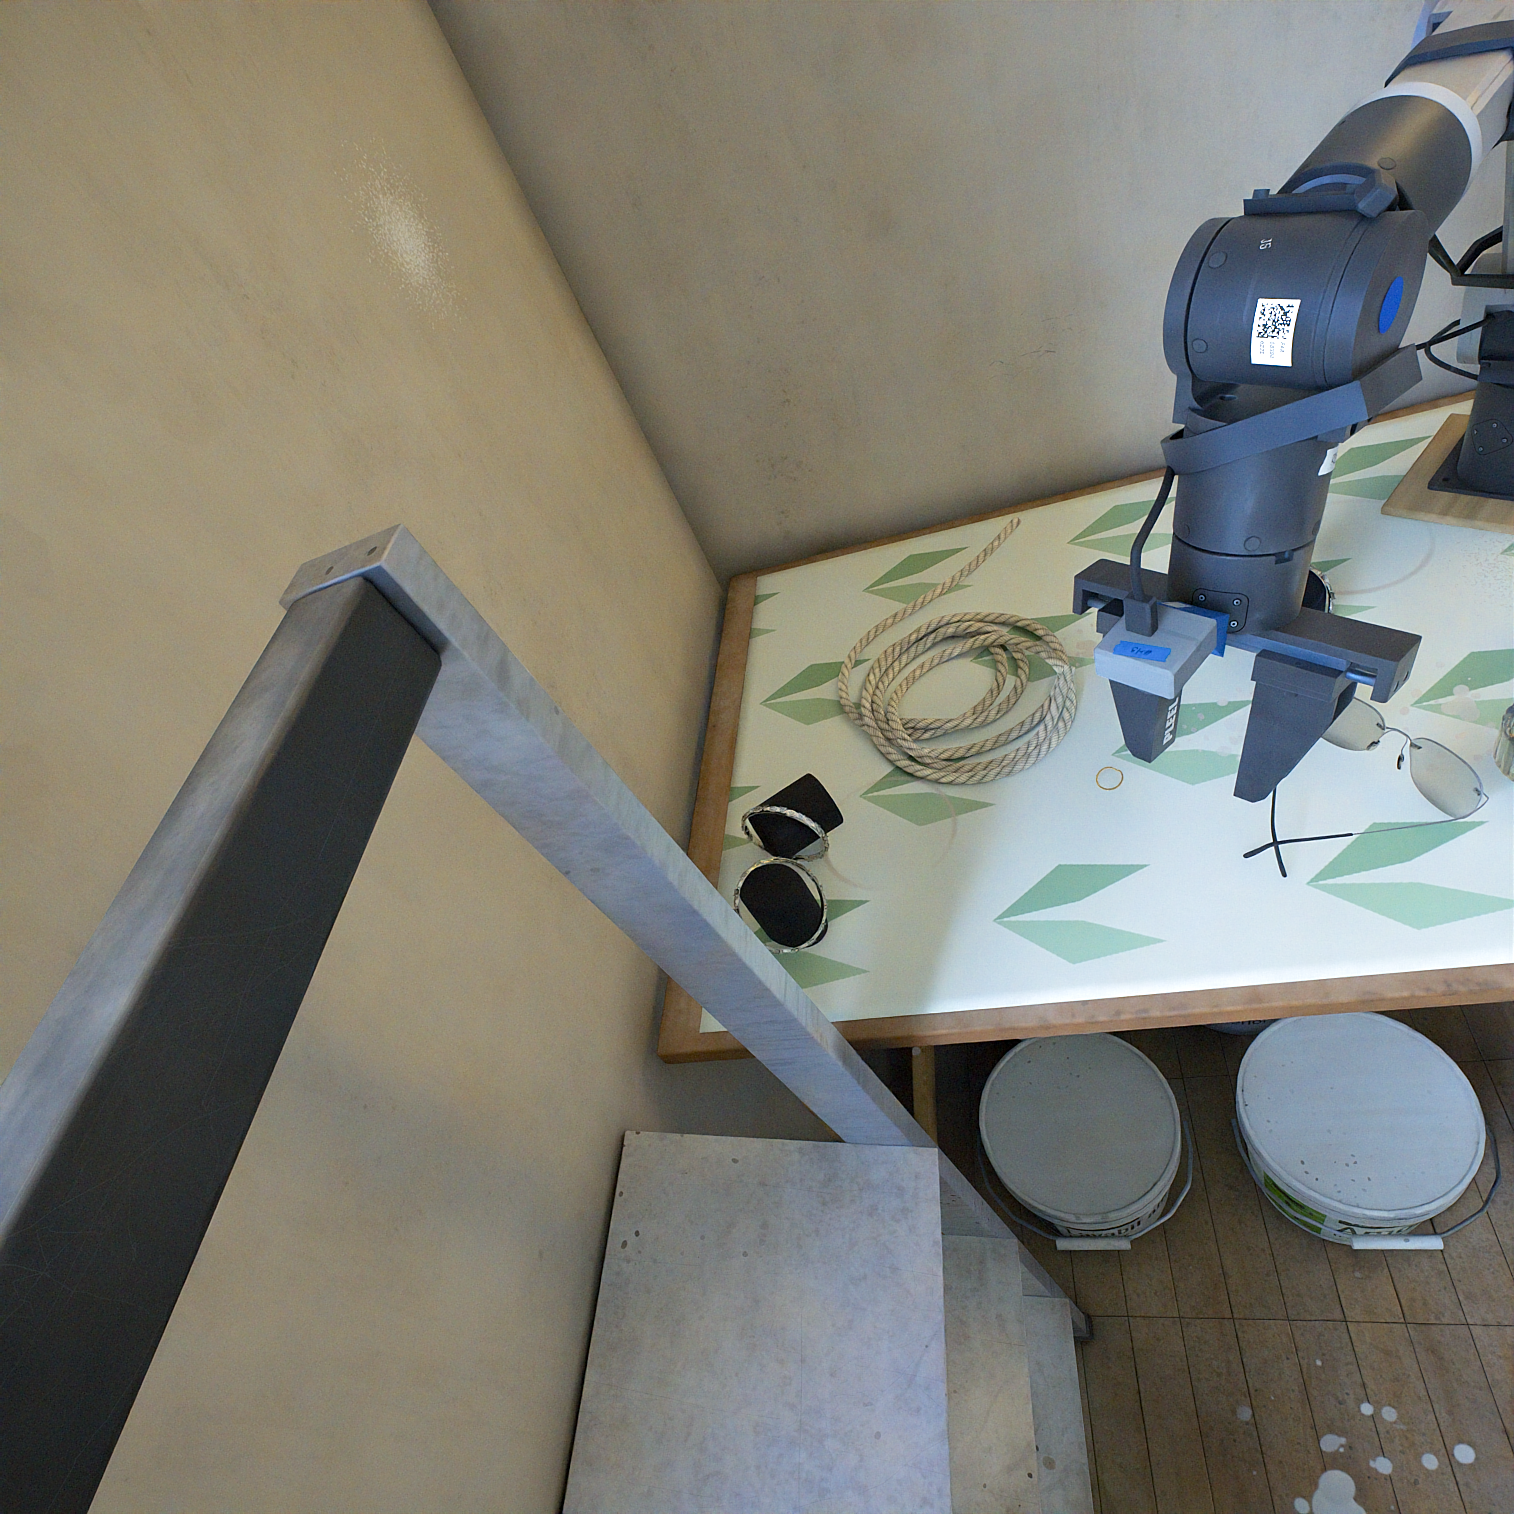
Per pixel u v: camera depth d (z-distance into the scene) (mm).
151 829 365
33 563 339
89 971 200
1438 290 760
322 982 433
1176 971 588
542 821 369
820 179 733
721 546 1019
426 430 581
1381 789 613
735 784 832
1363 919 566
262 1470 365
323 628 259
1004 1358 750
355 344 529
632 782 773
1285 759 430
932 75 675
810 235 765
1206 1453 1044
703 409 895
